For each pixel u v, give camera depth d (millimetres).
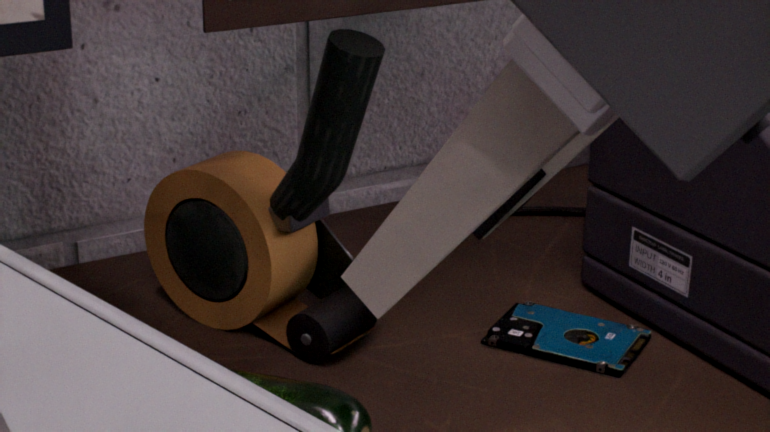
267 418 412
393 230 311
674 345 906
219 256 894
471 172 287
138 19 995
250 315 895
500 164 280
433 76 1149
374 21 1100
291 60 1074
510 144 276
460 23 1145
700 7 218
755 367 839
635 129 235
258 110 1073
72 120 995
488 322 935
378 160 1149
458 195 292
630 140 906
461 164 287
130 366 442
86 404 418
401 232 310
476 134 281
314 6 737
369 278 324
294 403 704
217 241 890
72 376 435
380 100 1129
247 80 1059
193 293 921
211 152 1064
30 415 411
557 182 1205
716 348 868
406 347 897
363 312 888
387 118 1139
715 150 228
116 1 982
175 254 919
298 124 1100
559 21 235
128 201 1041
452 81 1162
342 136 822
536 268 1024
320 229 907
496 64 1180
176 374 437
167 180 902
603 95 236
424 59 1139
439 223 300
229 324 909
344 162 837
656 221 898
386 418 809
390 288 321
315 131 823
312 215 883
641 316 930
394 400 830
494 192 285
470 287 989
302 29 1072
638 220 914
